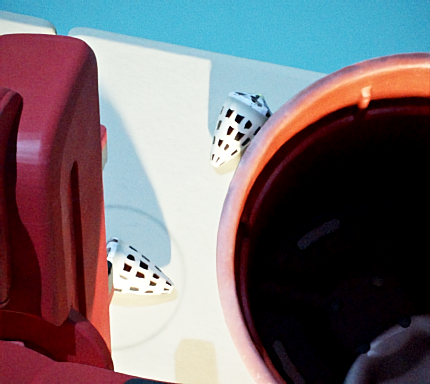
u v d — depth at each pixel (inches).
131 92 26.00
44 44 16.61
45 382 14.36
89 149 16.99
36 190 15.07
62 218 15.69
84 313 17.60
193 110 25.96
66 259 16.08
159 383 14.77
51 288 15.79
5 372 14.40
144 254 25.25
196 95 26.04
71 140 15.91
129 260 24.38
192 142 25.81
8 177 15.06
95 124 17.23
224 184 25.63
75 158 16.25
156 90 26.03
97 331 16.70
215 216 25.48
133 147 25.74
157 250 25.28
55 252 15.62
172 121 25.89
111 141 25.75
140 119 25.88
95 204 17.61
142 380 14.77
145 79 26.08
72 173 16.48
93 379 14.68
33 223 15.30
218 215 25.48
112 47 26.21
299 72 26.28
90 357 16.64
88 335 16.50
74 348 16.60
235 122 25.11
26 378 14.44
